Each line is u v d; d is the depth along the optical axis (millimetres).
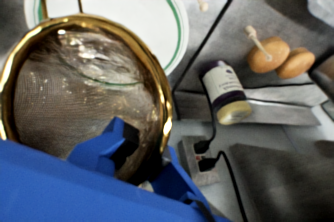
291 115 800
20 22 286
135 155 96
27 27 295
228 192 453
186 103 542
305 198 356
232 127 613
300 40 460
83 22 67
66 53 88
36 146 86
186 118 505
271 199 421
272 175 423
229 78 416
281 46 414
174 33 299
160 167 86
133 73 108
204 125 559
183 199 70
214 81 426
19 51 73
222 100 398
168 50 330
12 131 78
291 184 382
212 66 447
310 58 474
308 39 463
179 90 544
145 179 68
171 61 351
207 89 447
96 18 66
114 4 246
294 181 377
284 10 370
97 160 51
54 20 68
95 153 53
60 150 94
